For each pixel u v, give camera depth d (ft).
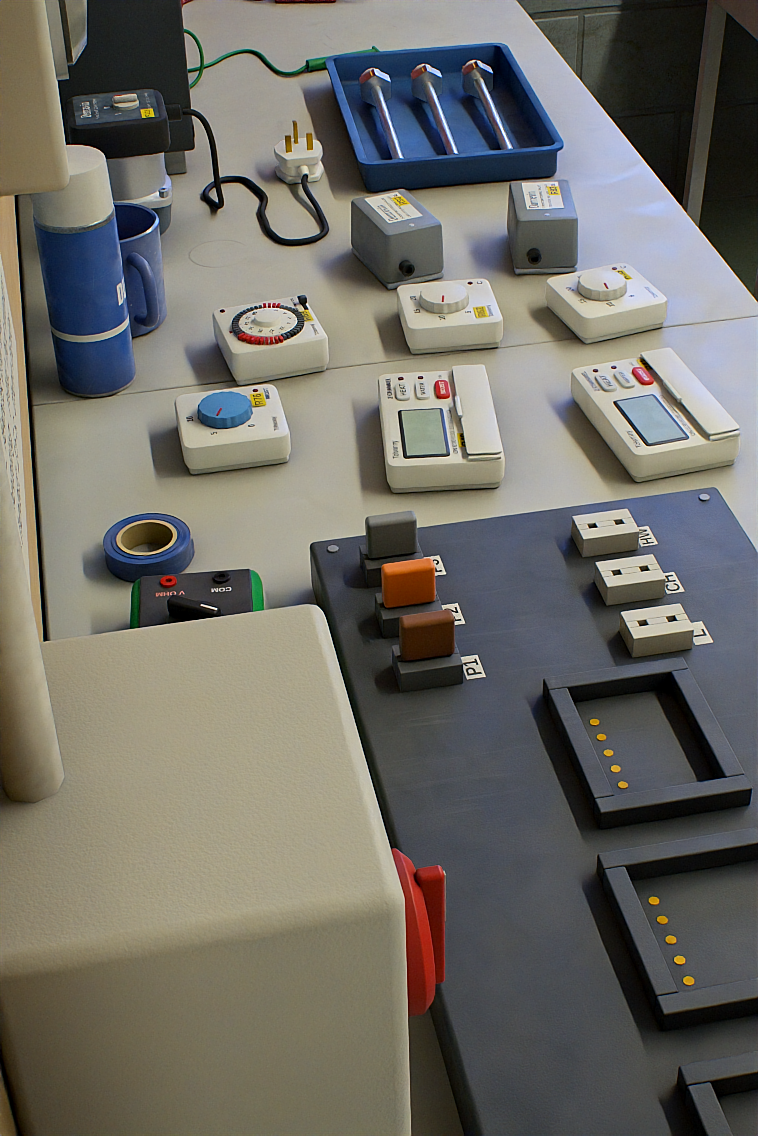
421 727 3.425
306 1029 1.385
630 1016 2.843
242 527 4.223
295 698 1.510
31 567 2.681
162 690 1.524
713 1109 2.641
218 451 4.372
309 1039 1.393
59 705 1.511
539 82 6.502
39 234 4.485
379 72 6.278
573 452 4.450
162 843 1.374
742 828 3.179
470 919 3.021
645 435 4.329
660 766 3.317
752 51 11.808
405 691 3.511
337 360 4.865
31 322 5.096
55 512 4.298
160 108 5.229
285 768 1.439
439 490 4.321
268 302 4.919
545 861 3.126
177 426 4.607
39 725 1.375
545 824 3.201
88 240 4.461
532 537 3.931
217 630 1.590
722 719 3.419
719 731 3.324
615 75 11.716
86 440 4.563
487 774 3.313
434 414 4.437
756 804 3.227
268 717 1.491
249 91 6.511
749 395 4.651
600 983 2.900
